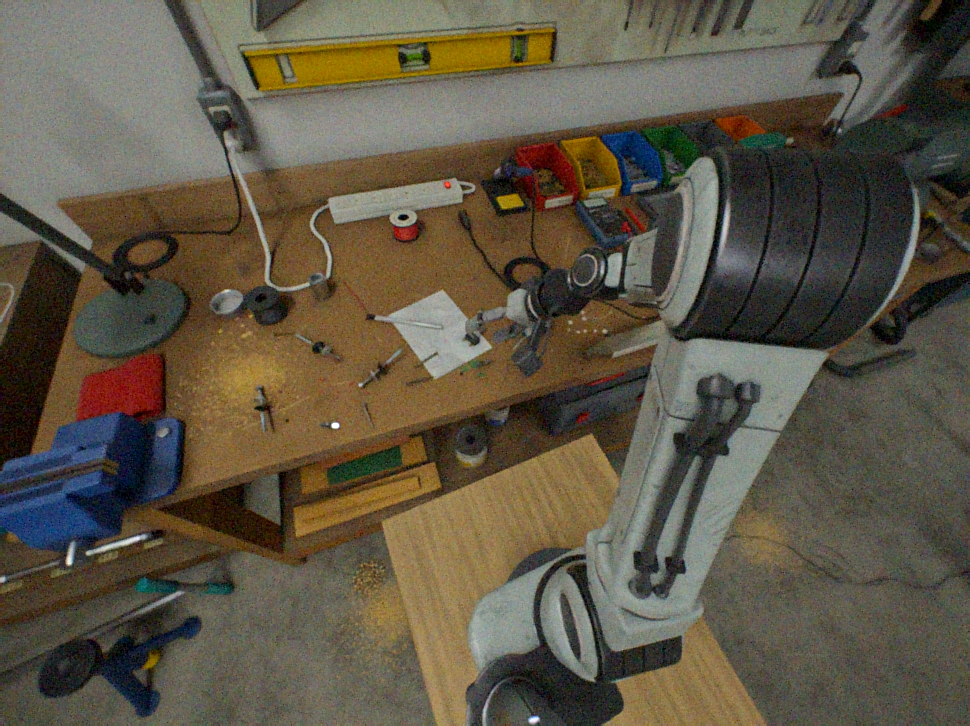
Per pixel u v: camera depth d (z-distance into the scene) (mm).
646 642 259
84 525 487
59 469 477
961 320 2101
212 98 729
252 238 891
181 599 1271
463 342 760
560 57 895
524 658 376
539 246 920
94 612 1242
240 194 888
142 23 657
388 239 910
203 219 905
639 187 1032
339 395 688
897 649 1286
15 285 787
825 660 1261
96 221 837
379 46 761
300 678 1178
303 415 664
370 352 739
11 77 656
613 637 255
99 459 485
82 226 836
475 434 1278
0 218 806
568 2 815
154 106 746
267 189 899
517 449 1387
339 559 1354
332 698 1157
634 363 769
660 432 173
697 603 245
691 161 1079
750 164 121
